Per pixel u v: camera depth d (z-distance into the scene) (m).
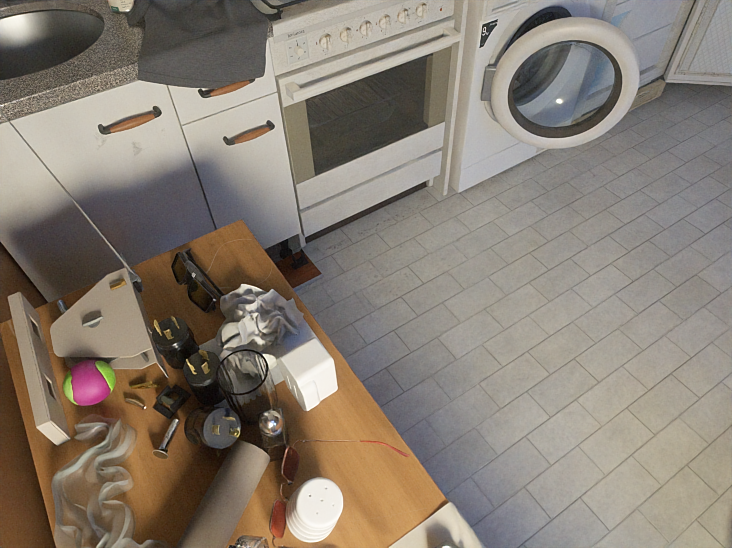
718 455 1.469
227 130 1.425
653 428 1.523
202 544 0.601
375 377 1.645
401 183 1.980
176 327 0.772
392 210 2.120
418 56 1.637
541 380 1.627
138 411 0.761
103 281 0.865
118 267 1.509
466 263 1.934
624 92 1.722
